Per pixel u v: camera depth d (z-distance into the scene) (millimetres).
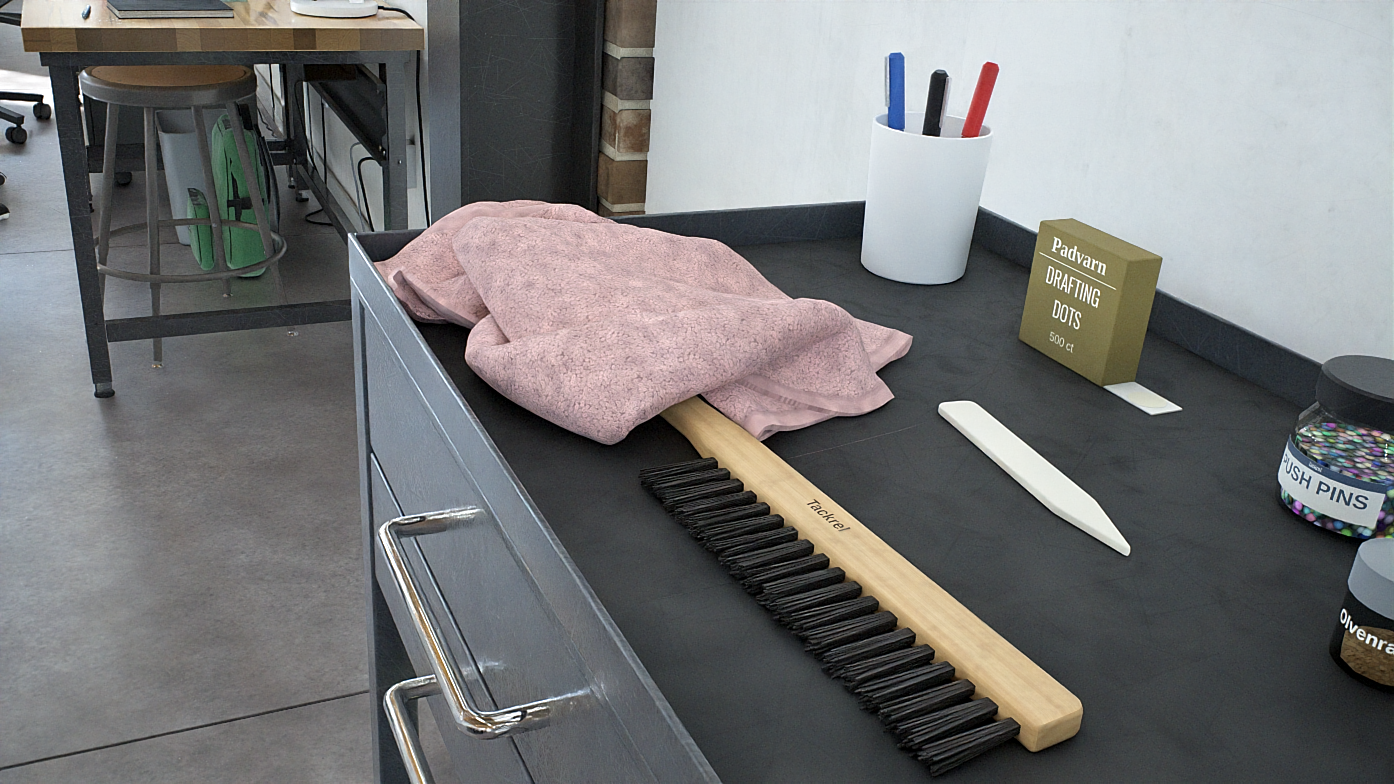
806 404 633
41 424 2480
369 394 788
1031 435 641
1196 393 707
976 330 774
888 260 846
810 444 614
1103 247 693
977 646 446
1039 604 498
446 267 771
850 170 1235
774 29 1337
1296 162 775
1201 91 835
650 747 395
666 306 633
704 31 1487
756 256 878
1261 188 801
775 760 404
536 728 502
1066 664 463
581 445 596
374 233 784
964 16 1049
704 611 478
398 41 2513
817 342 651
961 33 1055
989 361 729
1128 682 455
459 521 605
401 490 729
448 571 641
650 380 585
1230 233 827
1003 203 1031
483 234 674
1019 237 903
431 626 546
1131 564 531
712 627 469
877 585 479
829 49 1244
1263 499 594
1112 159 915
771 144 1373
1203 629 490
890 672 443
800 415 630
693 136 1548
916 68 1118
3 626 1887
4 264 3269
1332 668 472
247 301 3151
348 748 1697
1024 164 1003
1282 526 571
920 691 442
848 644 459
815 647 451
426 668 724
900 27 1132
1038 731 410
